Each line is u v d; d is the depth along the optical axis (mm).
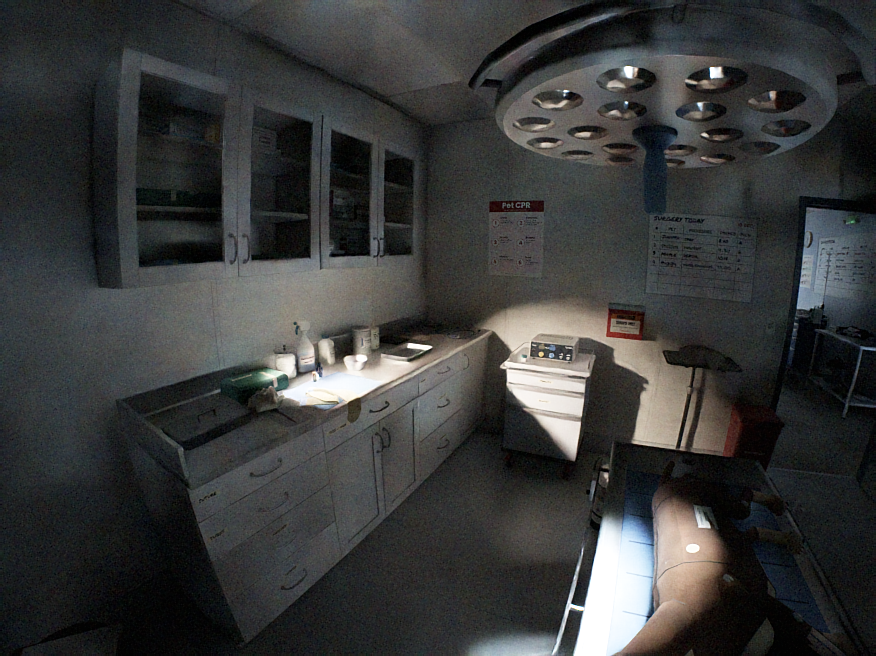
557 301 2767
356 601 1424
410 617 1357
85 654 597
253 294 1702
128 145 836
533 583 1546
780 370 2066
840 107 1502
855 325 3408
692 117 380
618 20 276
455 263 3091
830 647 318
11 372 790
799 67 237
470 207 2940
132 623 1081
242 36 1346
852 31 191
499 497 2265
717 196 2098
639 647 407
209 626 1166
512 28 1442
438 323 3203
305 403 1460
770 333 2074
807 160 1758
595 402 2760
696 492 693
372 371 1927
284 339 1916
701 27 240
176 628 1117
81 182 924
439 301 3223
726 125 397
